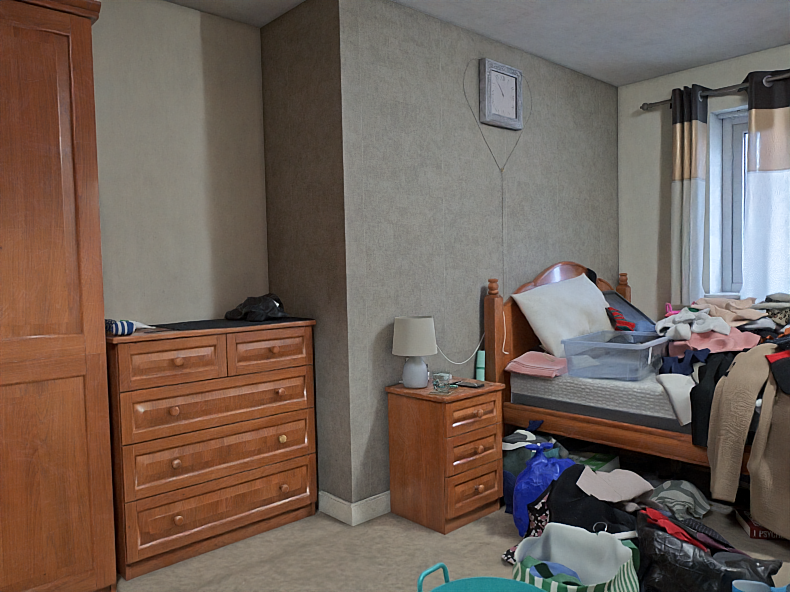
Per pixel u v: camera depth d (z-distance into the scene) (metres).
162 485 2.330
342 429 2.750
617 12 3.016
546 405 3.109
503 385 2.798
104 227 2.614
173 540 2.363
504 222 3.432
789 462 2.269
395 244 2.869
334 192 2.709
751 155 3.526
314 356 2.886
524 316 3.426
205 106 2.913
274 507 2.668
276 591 2.166
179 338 2.364
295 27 2.871
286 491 2.667
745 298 3.393
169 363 2.340
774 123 3.526
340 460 2.773
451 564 2.334
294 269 2.977
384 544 2.517
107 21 2.606
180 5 2.821
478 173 3.270
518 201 3.518
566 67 3.834
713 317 3.057
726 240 4.003
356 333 2.718
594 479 2.456
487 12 2.980
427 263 3.017
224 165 2.985
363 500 2.754
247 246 3.078
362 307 2.739
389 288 2.848
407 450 2.740
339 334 2.732
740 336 2.908
